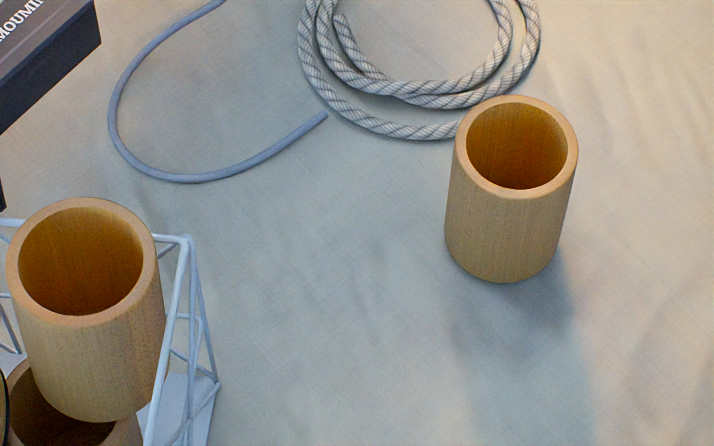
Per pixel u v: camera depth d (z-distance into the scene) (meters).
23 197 0.939
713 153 0.955
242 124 0.965
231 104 0.972
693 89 0.979
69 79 0.982
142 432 0.856
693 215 0.933
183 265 0.719
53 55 0.569
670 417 0.867
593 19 1.006
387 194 0.940
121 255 0.720
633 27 1.003
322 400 0.873
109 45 0.996
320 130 0.963
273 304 0.903
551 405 0.871
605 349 0.888
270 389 0.876
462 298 0.905
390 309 0.901
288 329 0.895
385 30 1.001
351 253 0.919
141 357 0.705
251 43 0.996
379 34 0.999
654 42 0.997
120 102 0.973
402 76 0.983
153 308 0.688
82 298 0.759
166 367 0.695
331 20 1.005
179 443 0.766
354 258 0.918
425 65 0.987
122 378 0.707
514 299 0.904
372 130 0.958
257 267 0.915
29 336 0.685
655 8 1.011
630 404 0.871
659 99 0.975
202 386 0.870
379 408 0.870
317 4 1.000
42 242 0.699
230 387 0.877
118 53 0.992
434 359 0.885
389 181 0.944
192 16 0.955
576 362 0.884
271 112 0.969
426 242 0.923
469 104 0.965
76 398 0.718
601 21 1.005
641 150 0.956
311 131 0.962
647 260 0.917
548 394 0.874
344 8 1.010
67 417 0.829
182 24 0.963
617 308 0.901
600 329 0.894
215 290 0.907
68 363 0.687
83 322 0.659
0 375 0.737
